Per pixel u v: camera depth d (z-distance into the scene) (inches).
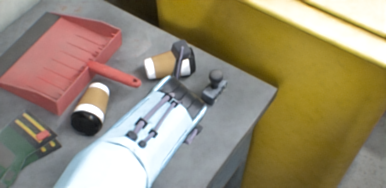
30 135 45.99
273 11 48.95
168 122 27.64
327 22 48.28
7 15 53.63
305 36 49.79
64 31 54.02
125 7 71.99
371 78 48.87
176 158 46.32
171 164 45.96
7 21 54.03
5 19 53.65
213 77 48.00
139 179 22.49
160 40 54.14
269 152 66.40
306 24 48.06
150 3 77.31
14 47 52.60
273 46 53.06
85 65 51.65
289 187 69.43
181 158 46.35
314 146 60.54
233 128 48.39
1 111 48.30
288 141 62.62
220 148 47.11
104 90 47.92
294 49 51.74
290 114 58.96
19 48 52.43
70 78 50.65
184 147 47.00
